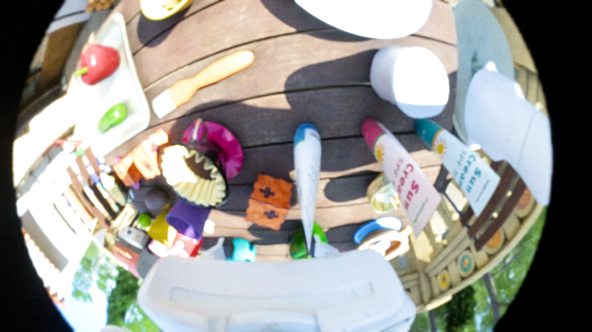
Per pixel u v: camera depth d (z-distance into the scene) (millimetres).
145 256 789
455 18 117
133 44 166
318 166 162
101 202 522
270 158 271
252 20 159
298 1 127
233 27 165
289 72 195
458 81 232
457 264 458
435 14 101
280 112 227
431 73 104
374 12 127
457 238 506
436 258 660
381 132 169
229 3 144
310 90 207
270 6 147
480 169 83
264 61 190
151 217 481
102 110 243
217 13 152
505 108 72
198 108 234
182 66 197
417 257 879
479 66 182
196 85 196
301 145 174
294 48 177
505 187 194
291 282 101
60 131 854
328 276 104
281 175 288
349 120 221
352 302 77
